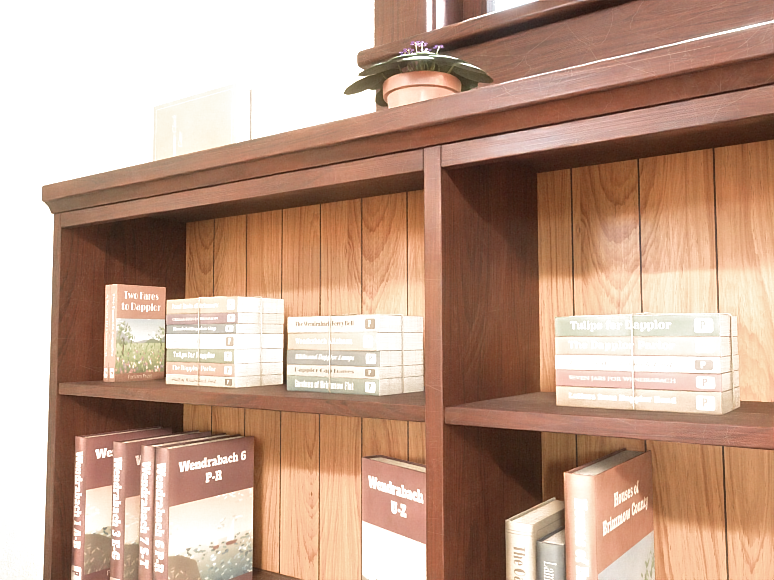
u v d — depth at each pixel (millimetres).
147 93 1479
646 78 680
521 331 997
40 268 1279
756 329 886
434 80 967
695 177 936
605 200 1002
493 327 928
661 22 988
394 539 969
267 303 1192
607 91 708
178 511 1138
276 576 1297
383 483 994
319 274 1296
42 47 1299
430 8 1218
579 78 717
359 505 1219
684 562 920
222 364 1148
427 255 838
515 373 976
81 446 1260
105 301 1311
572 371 817
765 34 623
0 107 1233
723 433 652
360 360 990
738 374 815
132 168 1133
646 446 954
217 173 1038
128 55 1446
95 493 1267
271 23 1448
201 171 1047
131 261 1402
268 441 1347
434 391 823
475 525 868
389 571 976
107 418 1347
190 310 1202
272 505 1333
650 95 692
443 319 825
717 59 644
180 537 1139
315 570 1267
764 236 886
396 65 1004
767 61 629
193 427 1470
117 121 1419
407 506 948
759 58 628
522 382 993
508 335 963
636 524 857
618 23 1022
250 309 1160
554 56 1075
